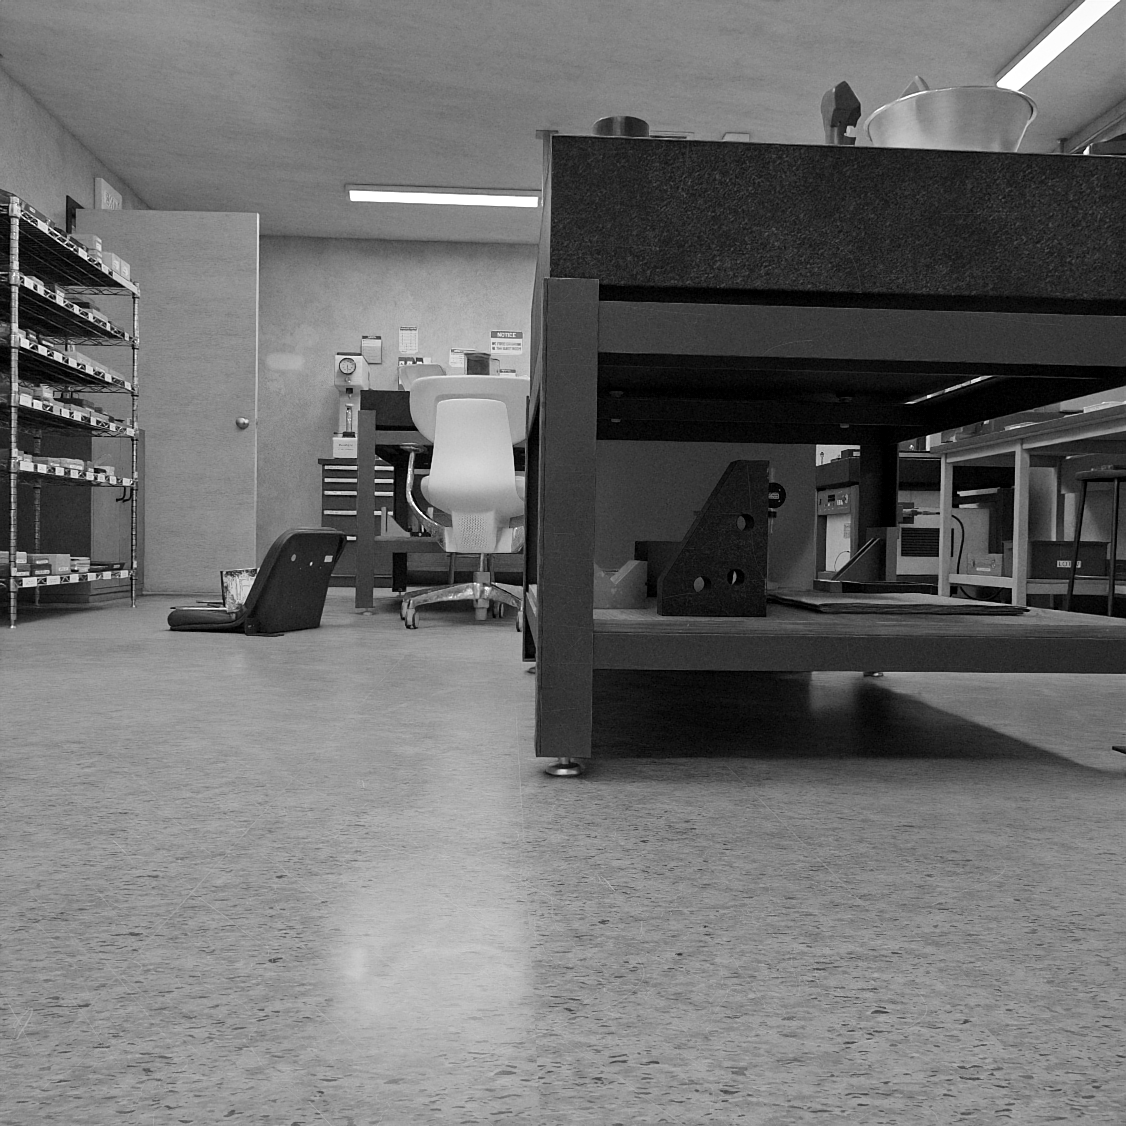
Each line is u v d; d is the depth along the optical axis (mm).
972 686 2513
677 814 1277
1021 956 848
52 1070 643
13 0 4398
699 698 2244
